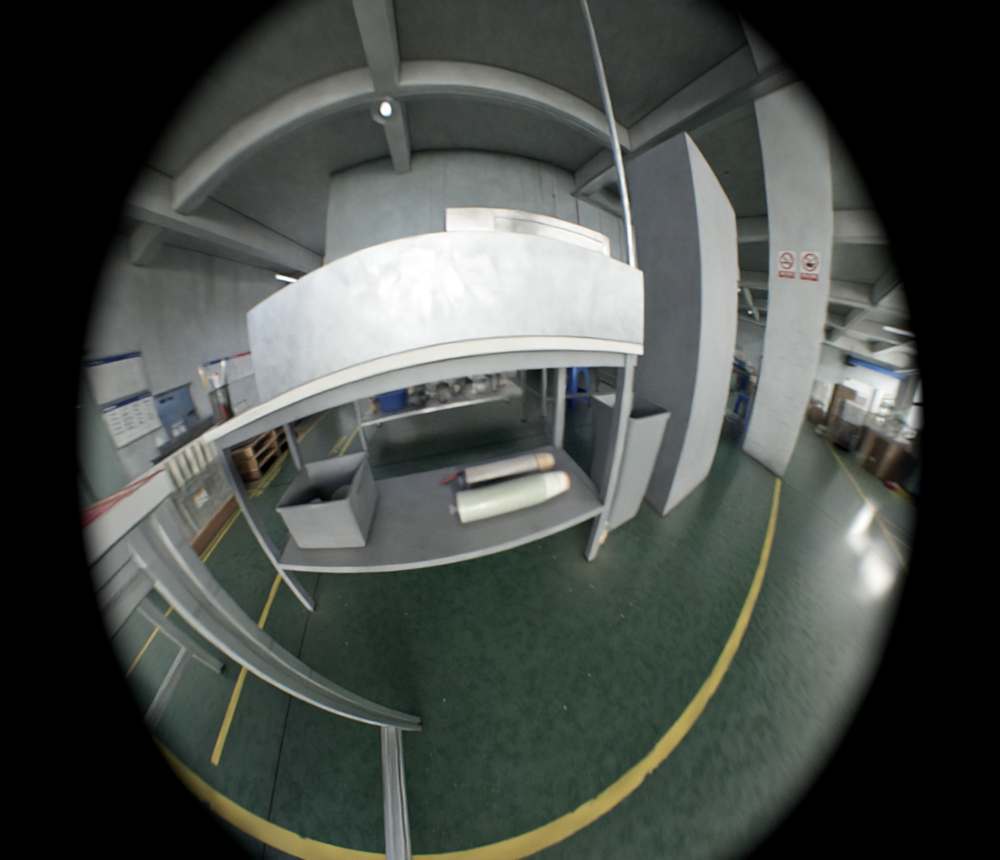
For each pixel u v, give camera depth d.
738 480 1.004
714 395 0.810
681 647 0.395
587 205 3.307
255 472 1.323
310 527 0.514
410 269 0.315
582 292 0.419
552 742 0.291
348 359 0.336
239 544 0.633
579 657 0.521
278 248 2.067
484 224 0.371
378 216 2.461
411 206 2.595
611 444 0.670
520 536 0.665
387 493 0.852
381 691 0.393
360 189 2.047
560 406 1.024
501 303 0.389
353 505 0.575
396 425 2.331
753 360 6.352
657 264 0.717
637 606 0.619
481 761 0.255
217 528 0.605
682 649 0.387
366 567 0.539
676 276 0.631
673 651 0.400
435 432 2.106
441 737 0.308
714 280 0.520
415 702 0.393
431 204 2.696
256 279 2.460
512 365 0.468
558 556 0.922
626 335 0.491
